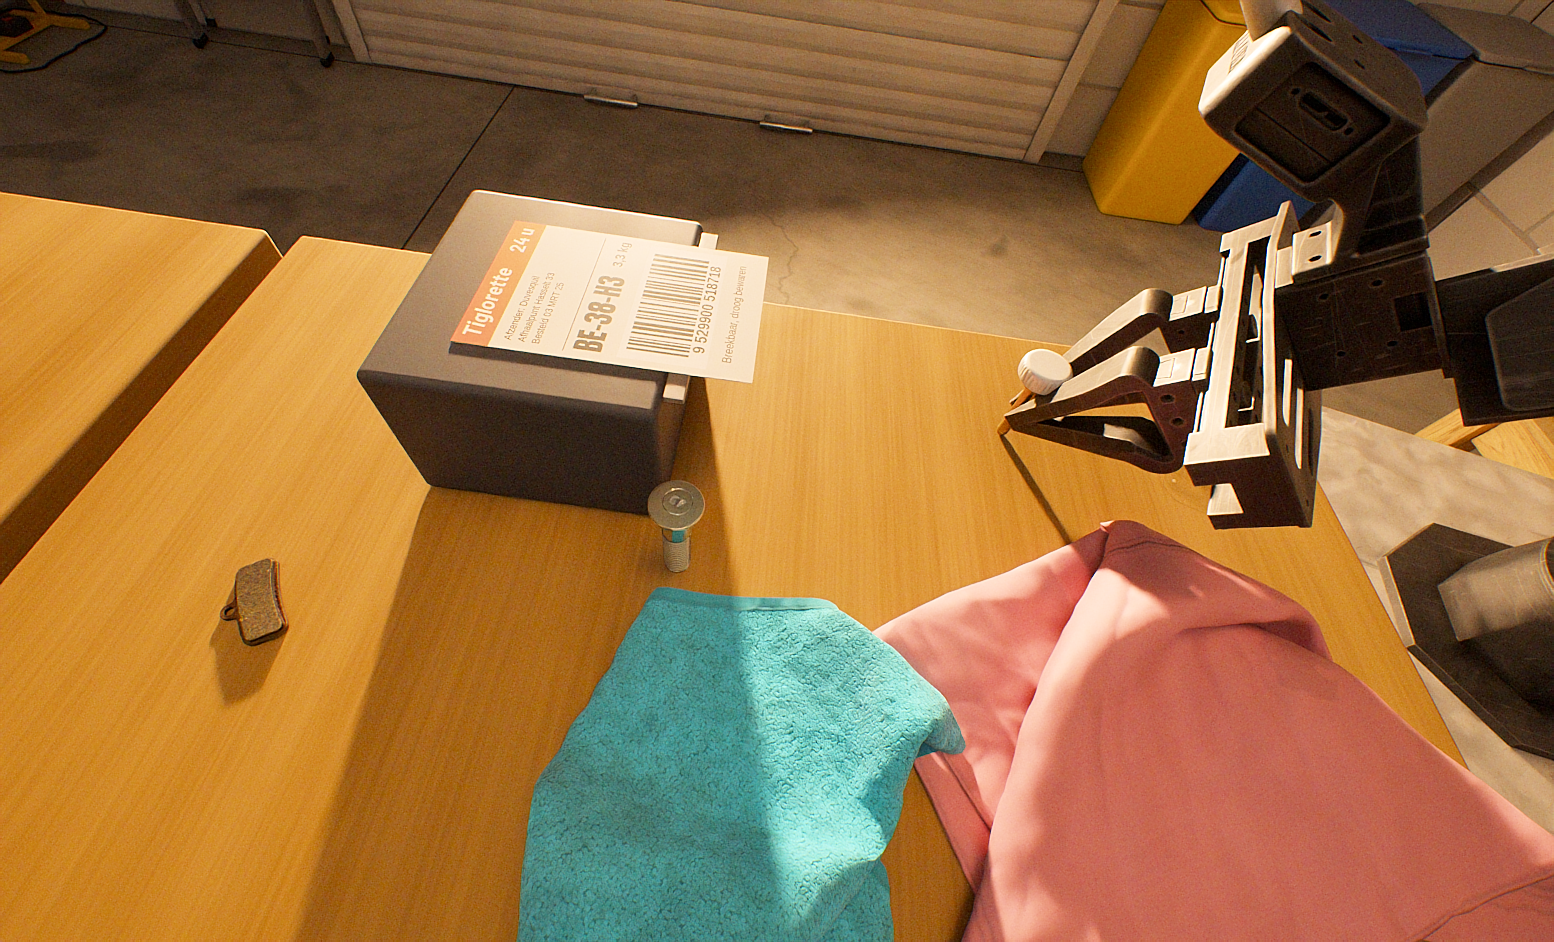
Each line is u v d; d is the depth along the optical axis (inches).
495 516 10.49
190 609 9.14
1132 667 8.92
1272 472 7.12
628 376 8.69
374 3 74.87
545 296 9.40
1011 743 9.02
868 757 8.25
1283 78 6.17
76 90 70.50
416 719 8.60
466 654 9.16
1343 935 7.73
